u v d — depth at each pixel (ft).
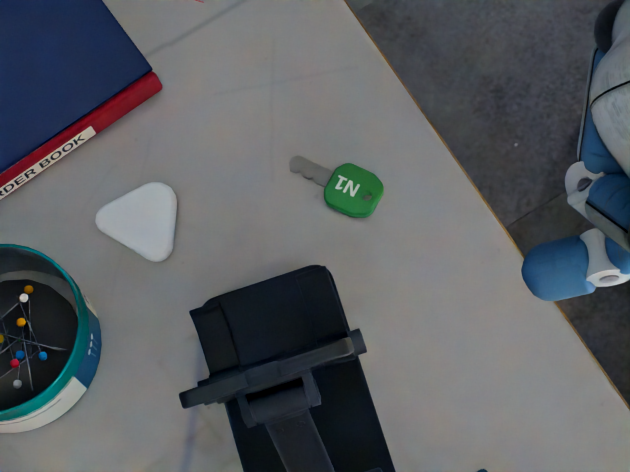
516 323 2.414
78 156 2.612
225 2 2.668
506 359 2.397
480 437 2.364
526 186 5.638
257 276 2.498
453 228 2.478
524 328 2.409
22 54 2.629
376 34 5.920
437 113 5.779
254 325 2.449
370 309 2.454
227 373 2.320
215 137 2.588
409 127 2.545
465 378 2.396
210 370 2.355
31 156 2.566
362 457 2.357
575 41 5.797
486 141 5.716
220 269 2.510
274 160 2.560
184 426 2.433
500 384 2.386
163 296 2.509
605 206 1.581
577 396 2.363
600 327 5.431
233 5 2.664
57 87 2.600
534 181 5.640
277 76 2.609
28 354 2.471
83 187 2.592
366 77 2.585
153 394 2.458
